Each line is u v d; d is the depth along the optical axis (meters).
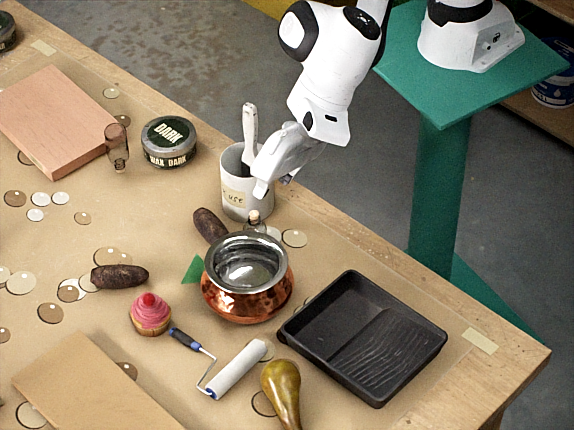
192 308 1.980
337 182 3.408
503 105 3.492
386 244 2.068
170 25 3.902
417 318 1.917
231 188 2.052
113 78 2.373
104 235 2.091
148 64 3.770
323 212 2.120
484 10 2.274
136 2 3.991
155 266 2.042
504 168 3.436
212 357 1.901
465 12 2.254
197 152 2.225
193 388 1.874
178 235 2.089
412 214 2.734
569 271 3.173
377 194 3.374
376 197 3.366
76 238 2.088
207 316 1.969
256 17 3.921
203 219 2.060
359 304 1.979
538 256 3.211
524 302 3.106
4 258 2.060
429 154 2.554
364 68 1.823
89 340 1.917
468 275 3.155
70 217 2.122
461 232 3.274
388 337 1.906
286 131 1.824
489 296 3.106
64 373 1.874
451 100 2.283
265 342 1.932
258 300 1.898
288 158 1.875
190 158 2.203
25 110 2.278
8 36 2.420
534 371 1.890
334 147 3.503
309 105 1.834
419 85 2.313
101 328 1.955
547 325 3.054
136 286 2.014
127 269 1.988
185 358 1.913
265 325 1.955
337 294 1.982
